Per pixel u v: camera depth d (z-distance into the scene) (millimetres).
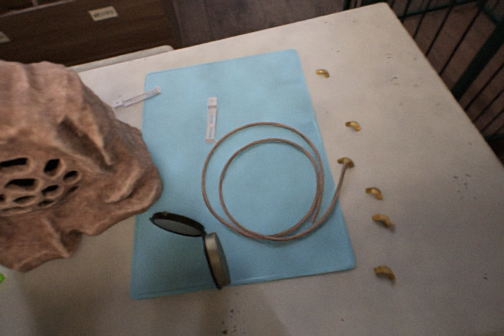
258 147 509
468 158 461
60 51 1622
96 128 352
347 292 391
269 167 489
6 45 1533
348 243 419
